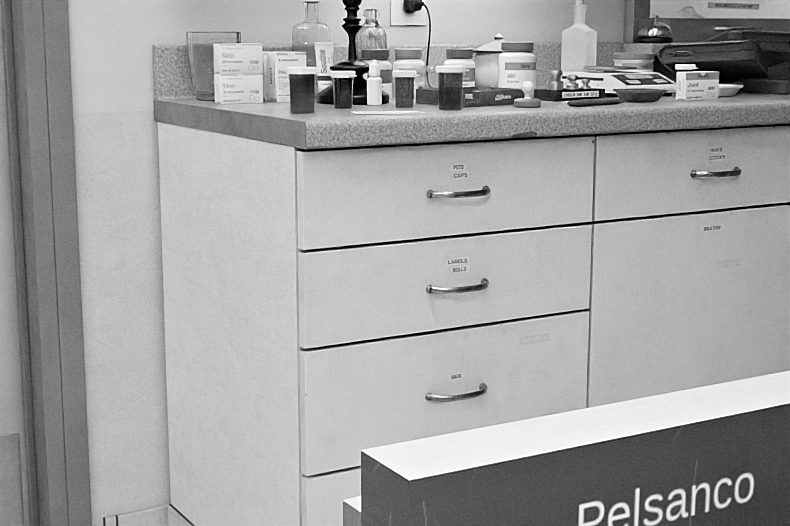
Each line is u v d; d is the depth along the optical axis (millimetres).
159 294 2376
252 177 1958
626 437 314
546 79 2732
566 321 2106
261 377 2000
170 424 2402
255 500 2069
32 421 2357
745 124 2213
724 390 352
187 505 2361
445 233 1953
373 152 1864
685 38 2912
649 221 2166
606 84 2408
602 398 2176
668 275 2209
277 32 2414
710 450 329
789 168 2322
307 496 1901
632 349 2193
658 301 2207
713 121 2171
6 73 2240
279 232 1890
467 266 1984
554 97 2259
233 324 2081
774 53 2570
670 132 2158
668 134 2156
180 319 2300
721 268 2273
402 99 2319
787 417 342
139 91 2293
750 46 2431
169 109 2239
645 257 2174
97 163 2275
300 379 1880
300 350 1871
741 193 2269
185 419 2326
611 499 314
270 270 1931
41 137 2204
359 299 1892
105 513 2391
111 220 2305
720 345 2303
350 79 2182
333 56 2459
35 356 2302
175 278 2302
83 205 2274
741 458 335
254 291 1992
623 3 2836
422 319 1956
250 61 2185
